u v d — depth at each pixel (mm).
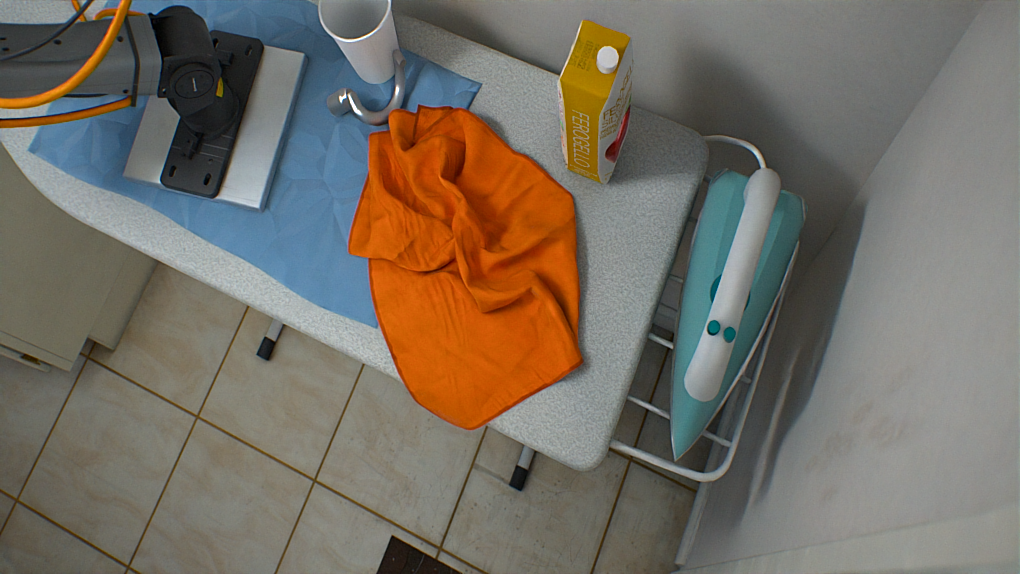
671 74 1023
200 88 966
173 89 948
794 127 1000
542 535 1771
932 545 380
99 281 1842
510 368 968
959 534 355
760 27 874
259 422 1894
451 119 1038
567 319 969
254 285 1027
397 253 988
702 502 1662
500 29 1115
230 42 1090
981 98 622
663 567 1731
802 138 1012
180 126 1065
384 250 988
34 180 1097
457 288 987
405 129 1040
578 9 995
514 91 1060
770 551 836
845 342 818
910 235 699
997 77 598
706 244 937
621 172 1018
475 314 988
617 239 997
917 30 778
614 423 946
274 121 1065
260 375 1922
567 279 981
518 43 1125
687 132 1023
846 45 838
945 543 366
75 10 1150
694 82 1015
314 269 1024
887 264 749
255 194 1041
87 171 1090
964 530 351
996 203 506
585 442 940
